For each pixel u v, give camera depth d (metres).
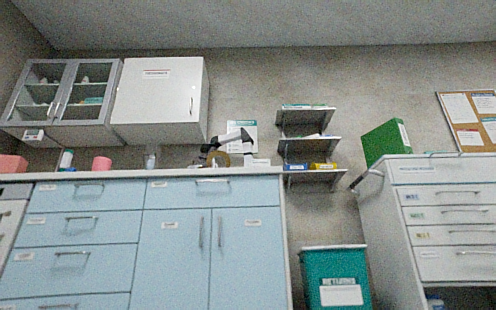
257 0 2.116
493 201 1.346
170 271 1.165
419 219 1.295
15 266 1.171
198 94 1.899
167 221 1.257
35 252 1.195
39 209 1.276
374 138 1.802
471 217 1.307
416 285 1.188
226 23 2.296
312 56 2.493
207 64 2.441
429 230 1.274
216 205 1.292
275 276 1.160
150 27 2.306
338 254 1.329
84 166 2.002
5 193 1.302
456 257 1.226
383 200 1.458
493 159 1.454
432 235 1.264
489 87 2.352
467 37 2.534
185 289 1.135
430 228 1.278
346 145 2.097
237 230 1.242
